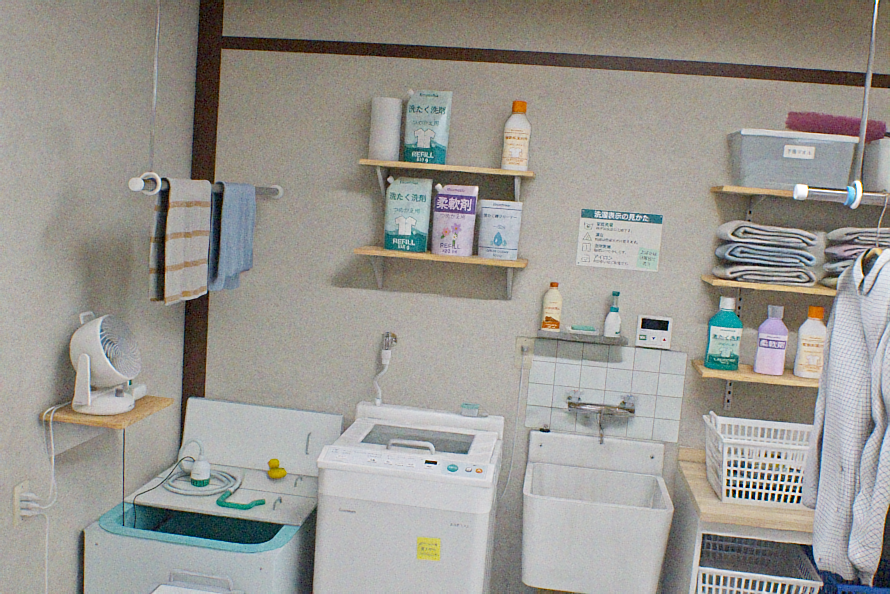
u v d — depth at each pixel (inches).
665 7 121.66
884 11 117.61
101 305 110.62
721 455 109.42
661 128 123.49
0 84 86.41
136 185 87.71
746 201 122.89
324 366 134.18
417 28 126.82
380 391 126.85
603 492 127.77
